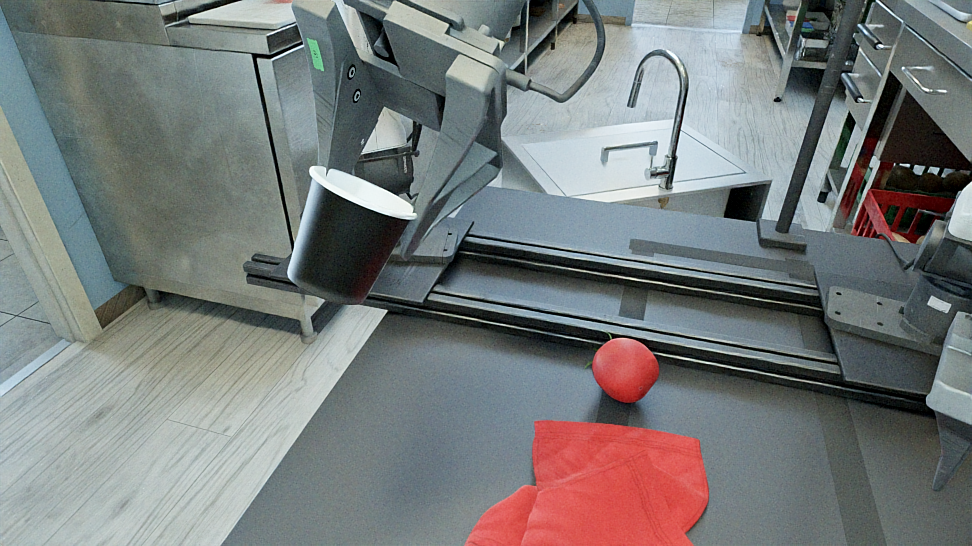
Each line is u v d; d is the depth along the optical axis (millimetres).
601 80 3875
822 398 609
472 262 814
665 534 480
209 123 1370
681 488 498
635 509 483
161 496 1323
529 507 479
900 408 599
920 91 1369
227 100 1322
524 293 756
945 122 1220
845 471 536
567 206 948
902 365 596
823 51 3417
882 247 850
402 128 660
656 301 743
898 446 559
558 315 678
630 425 579
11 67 1424
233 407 1540
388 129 651
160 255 1667
